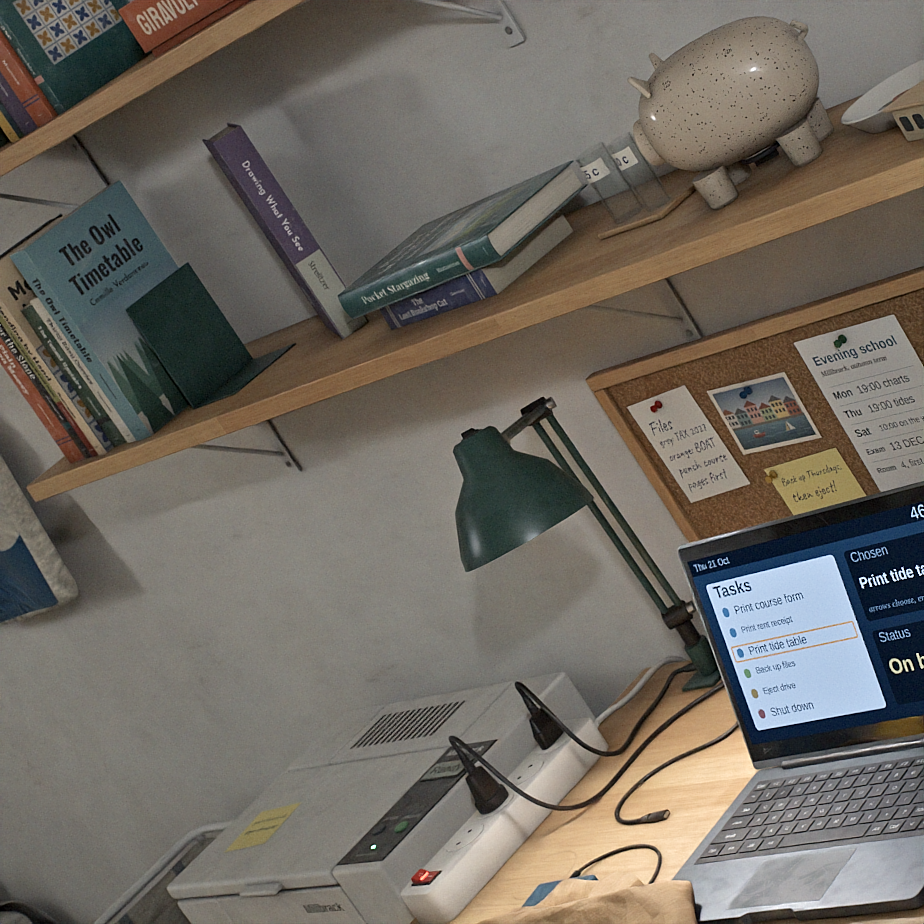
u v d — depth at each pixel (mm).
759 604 2248
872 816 2093
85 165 2883
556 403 2624
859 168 1908
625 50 2283
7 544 3332
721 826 2246
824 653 2209
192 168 2774
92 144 2862
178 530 3223
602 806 2474
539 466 2202
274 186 2510
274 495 3043
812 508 2457
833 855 2074
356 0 2462
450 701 2920
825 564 2182
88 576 3432
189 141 2750
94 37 2506
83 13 2504
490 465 2206
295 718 3312
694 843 2279
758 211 1976
